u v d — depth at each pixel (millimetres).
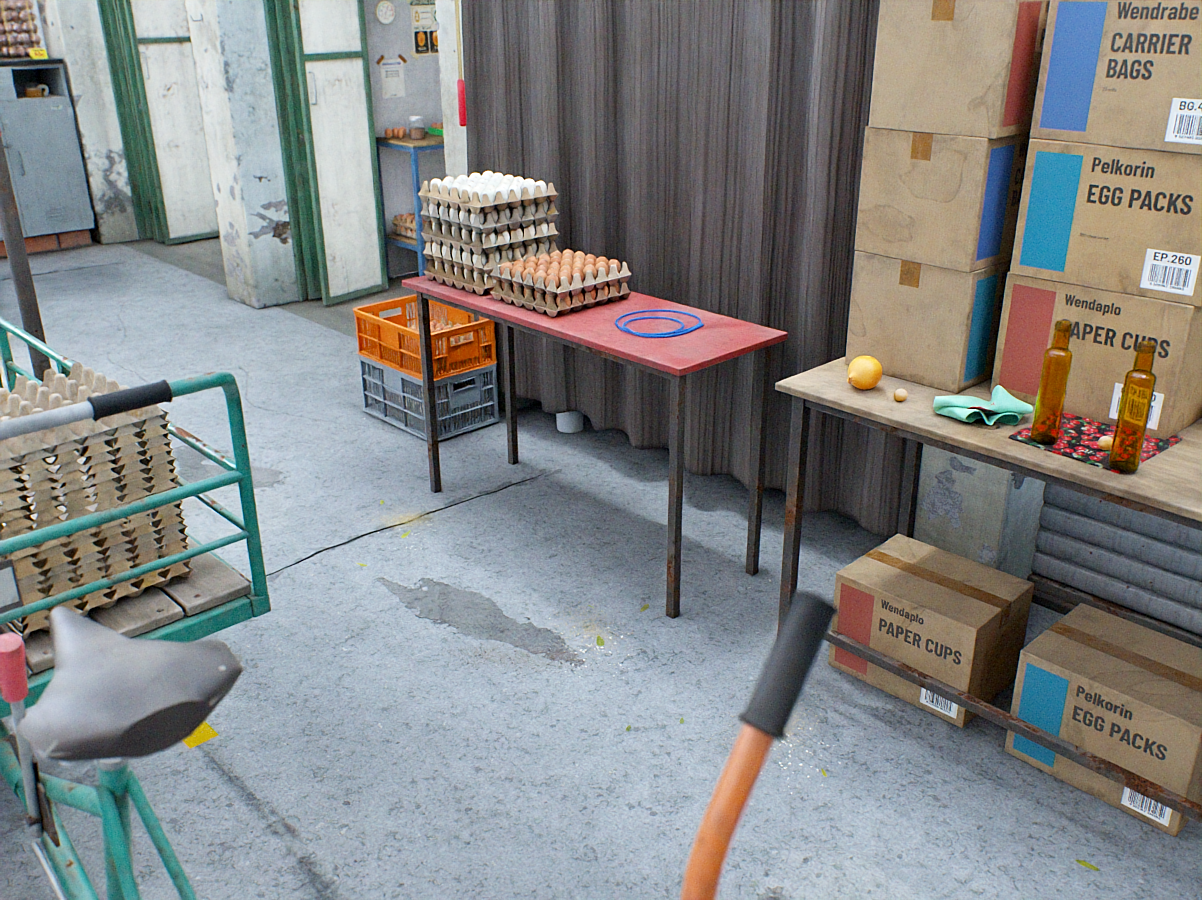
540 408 4507
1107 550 2993
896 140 2345
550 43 3567
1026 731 2294
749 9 3036
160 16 6829
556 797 2373
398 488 3808
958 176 2261
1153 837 2264
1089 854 2220
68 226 7070
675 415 2794
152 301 6015
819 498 3307
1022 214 2239
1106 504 2948
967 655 2516
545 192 3361
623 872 2175
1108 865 2193
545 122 3657
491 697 2701
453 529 3523
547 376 4034
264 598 2034
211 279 6450
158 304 5960
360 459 4038
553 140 3689
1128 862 2201
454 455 4068
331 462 4015
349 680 2770
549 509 3652
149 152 6998
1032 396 2341
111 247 7211
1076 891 2132
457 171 4255
